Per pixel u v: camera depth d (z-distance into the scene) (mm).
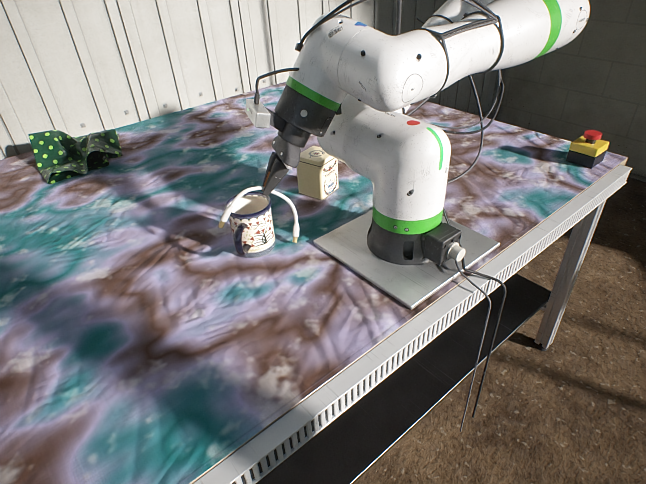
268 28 1814
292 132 772
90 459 563
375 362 671
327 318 747
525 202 1019
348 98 873
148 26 1531
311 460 1079
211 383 650
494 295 1520
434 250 803
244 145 1365
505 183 1095
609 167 1138
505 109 3138
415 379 1256
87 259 916
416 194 760
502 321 1420
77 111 1506
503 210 995
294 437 591
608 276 1917
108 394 642
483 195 1053
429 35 658
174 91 1683
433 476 1262
